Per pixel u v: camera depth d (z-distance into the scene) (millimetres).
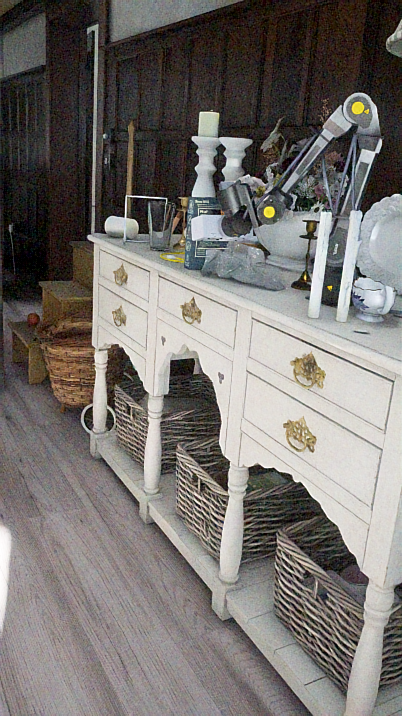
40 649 1535
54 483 2296
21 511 2106
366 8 1787
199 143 2232
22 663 1490
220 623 1664
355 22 1830
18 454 2491
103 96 3521
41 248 4964
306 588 1434
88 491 2259
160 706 1401
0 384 3095
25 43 4978
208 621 1668
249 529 1733
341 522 1212
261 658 1557
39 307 4770
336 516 1223
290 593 1494
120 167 3455
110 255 2151
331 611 1359
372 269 1639
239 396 1497
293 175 1362
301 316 1276
